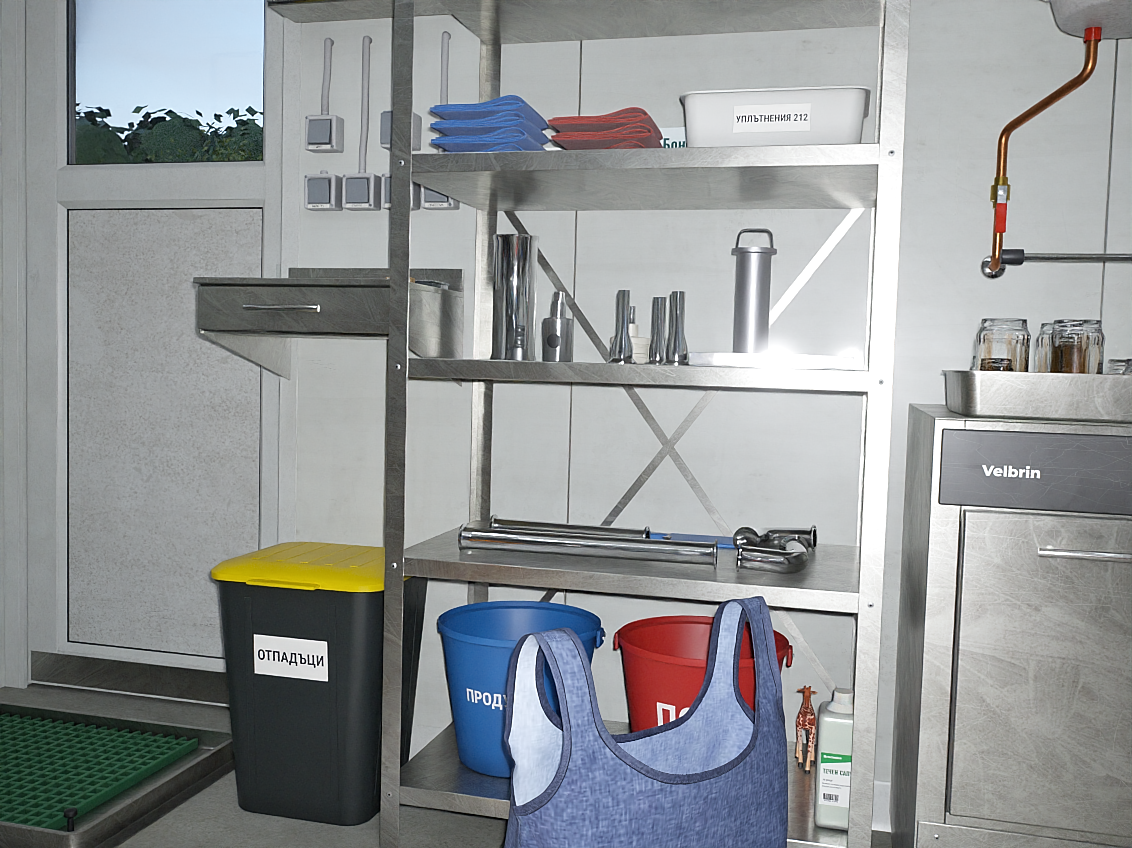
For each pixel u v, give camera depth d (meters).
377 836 1.969
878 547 1.590
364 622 1.948
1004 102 1.943
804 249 2.046
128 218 2.647
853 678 2.049
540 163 1.693
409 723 2.169
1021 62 1.932
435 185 1.872
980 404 1.433
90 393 2.702
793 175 1.674
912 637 1.642
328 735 1.986
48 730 2.399
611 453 2.163
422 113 2.227
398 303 1.764
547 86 2.157
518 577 1.739
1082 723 1.376
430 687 2.292
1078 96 1.911
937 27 1.965
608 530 1.893
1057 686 1.381
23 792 2.059
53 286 2.686
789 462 2.075
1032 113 1.832
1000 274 1.954
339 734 1.980
